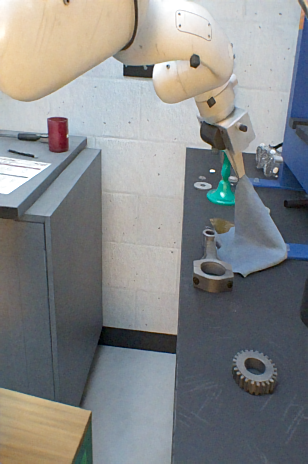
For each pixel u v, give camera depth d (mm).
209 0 1471
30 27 326
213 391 520
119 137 1673
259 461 436
